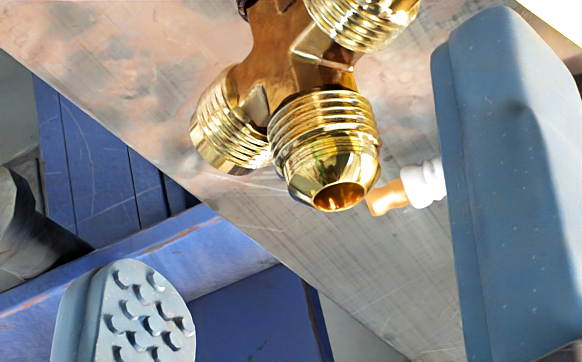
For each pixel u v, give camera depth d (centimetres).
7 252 39.1
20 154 113.1
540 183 13.0
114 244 40.5
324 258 31.0
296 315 41.2
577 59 26.1
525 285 12.2
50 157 50.2
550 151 13.4
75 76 23.5
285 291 41.7
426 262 32.2
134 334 17.9
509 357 11.8
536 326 11.8
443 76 15.4
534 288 12.1
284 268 42.1
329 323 92.6
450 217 13.7
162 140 25.6
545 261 12.3
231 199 28.0
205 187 27.4
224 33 23.3
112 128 25.0
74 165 49.5
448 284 33.4
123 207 47.6
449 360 37.5
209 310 42.7
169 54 23.4
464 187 13.9
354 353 90.8
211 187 27.4
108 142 49.2
